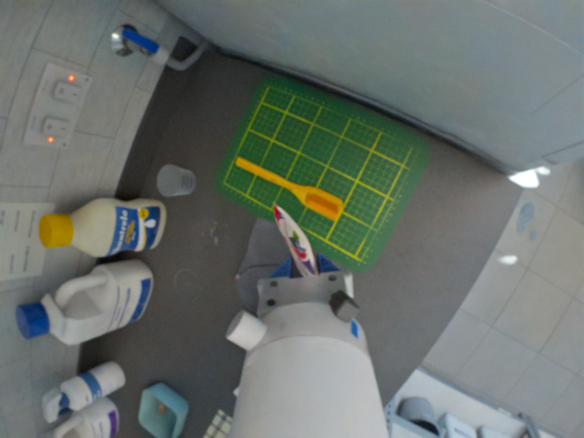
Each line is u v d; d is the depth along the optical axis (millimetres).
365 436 96
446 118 331
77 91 363
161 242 573
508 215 367
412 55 228
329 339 145
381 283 433
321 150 456
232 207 514
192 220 544
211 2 298
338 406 106
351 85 402
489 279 1132
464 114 288
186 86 545
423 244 411
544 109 180
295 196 472
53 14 276
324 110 452
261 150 490
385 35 218
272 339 150
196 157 538
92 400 541
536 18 106
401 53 235
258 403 114
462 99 257
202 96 532
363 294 442
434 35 181
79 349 615
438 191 402
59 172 412
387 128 421
